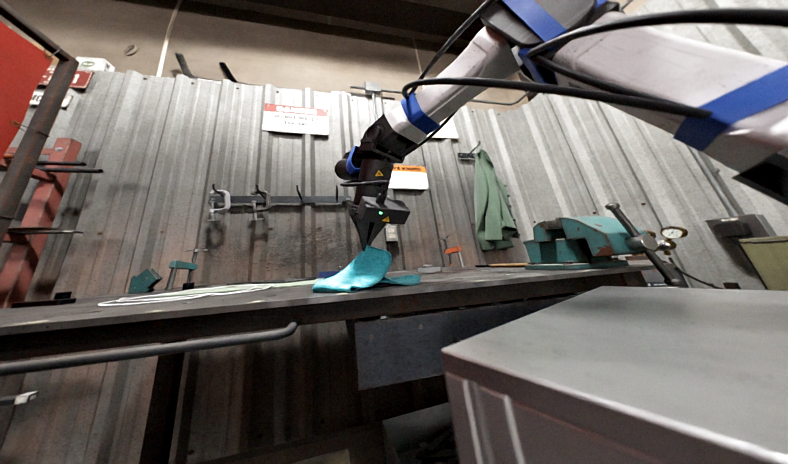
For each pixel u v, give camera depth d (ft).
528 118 5.760
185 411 2.861
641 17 0.433
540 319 0.646
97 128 3.795
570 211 4.898
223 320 0.929
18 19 1.905
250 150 4.236
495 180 4.380
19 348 0.782
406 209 1.100
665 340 0.446
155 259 3.363
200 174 3.908
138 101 4.103
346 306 1.044
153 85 4.266
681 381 0.309
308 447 2.412
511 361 0.401
